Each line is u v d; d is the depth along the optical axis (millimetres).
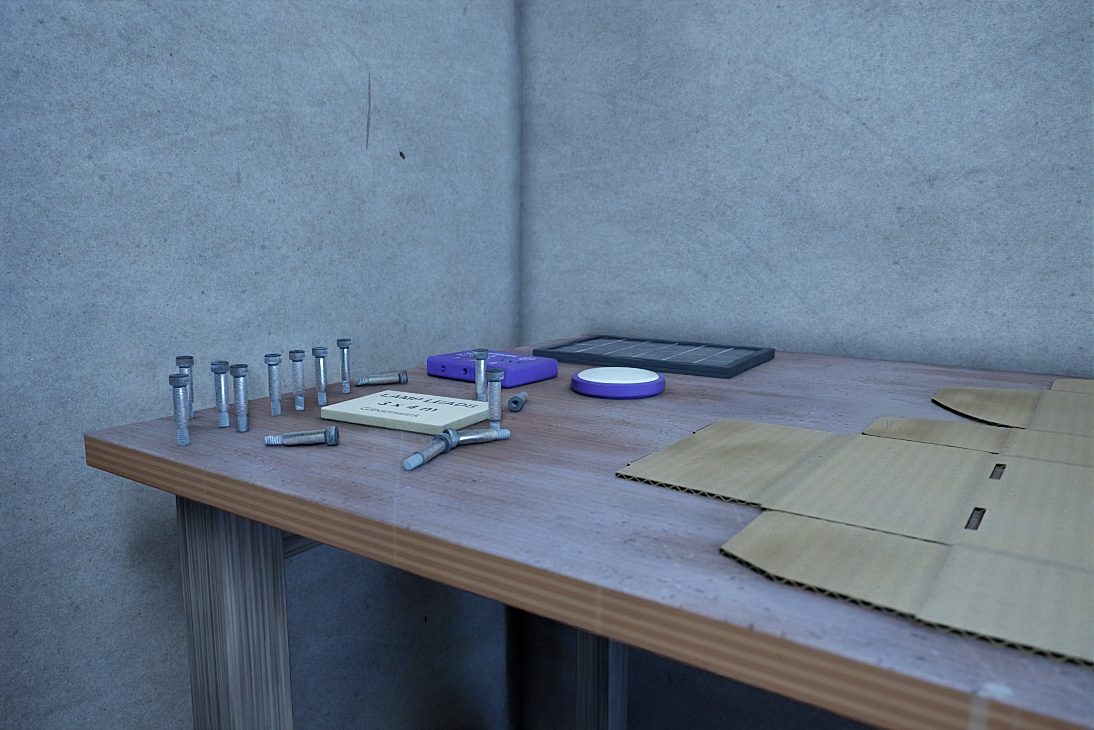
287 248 741
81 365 600
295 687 797
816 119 802
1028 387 652
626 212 938
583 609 298
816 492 382
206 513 502
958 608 265
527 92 994
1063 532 331
